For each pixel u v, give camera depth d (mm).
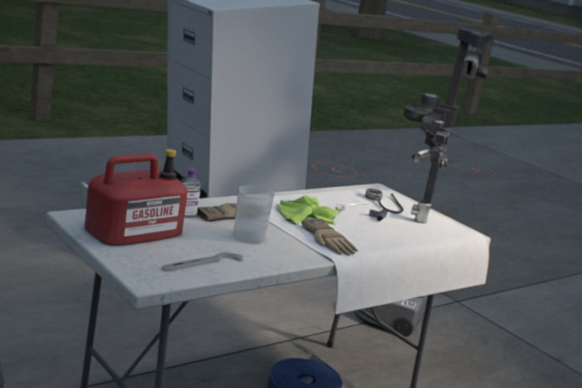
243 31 3918
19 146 5556
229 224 2755
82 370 2837
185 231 2632
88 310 3562
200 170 4185
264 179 4328
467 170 6941
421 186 6250
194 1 3958
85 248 2387
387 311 3800
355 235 2847
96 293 2710
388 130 7894
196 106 4094
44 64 6078
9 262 3875
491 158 7500
